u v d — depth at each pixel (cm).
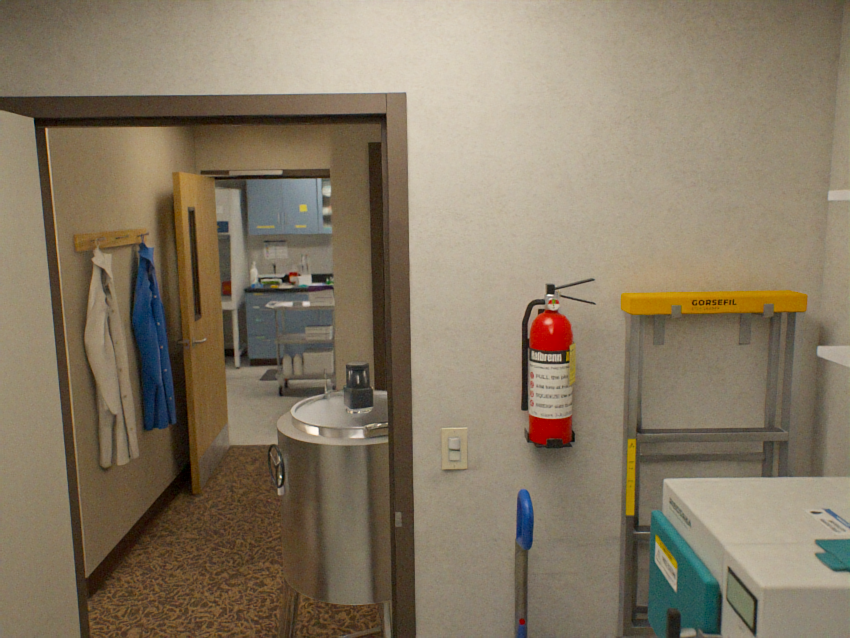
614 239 183.3
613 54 176.6
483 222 182.5
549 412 177.5
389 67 176.8
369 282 322.2
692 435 181.5
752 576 111.2
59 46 175.7
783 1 175.0
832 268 180.9
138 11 174.6
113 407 349.8
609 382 188.9
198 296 472.6
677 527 142.3
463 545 195.4
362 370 262.3
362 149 313.5
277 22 175.1
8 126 164.2
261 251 875.2
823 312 185.1
